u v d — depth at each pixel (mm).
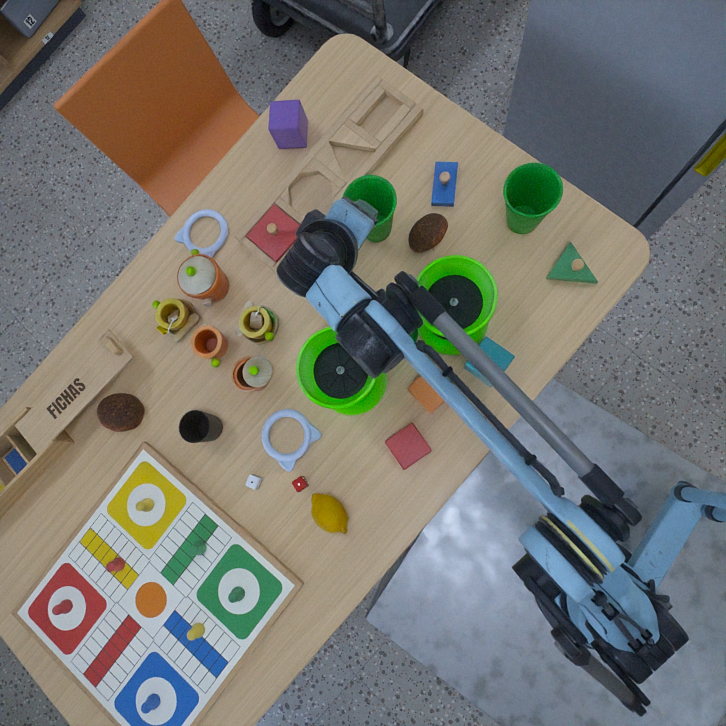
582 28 915
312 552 818
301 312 883
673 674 760
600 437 826
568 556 412
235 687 803
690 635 765
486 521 832
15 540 894
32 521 895
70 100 1044
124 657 823
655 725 754
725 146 943
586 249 830
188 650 810
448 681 803
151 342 915
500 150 877
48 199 1841
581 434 831
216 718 800
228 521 833
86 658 831
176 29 1087
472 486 843
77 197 1824
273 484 844
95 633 836
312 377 754
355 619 1468
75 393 869
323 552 815
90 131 1113
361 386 744
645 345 1470
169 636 818
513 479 836
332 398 746
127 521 857
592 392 1471
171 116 1215
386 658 1440
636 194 1193
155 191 1301
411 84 920
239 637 802
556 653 787
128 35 1039
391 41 1409
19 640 865
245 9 1845
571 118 1122
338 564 809
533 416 413
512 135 1312
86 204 1814
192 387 891
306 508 830
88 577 852
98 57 1906
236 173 943
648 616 516
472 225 863
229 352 891
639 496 805
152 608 829
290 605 810
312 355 754
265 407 866
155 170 1285
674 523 712
